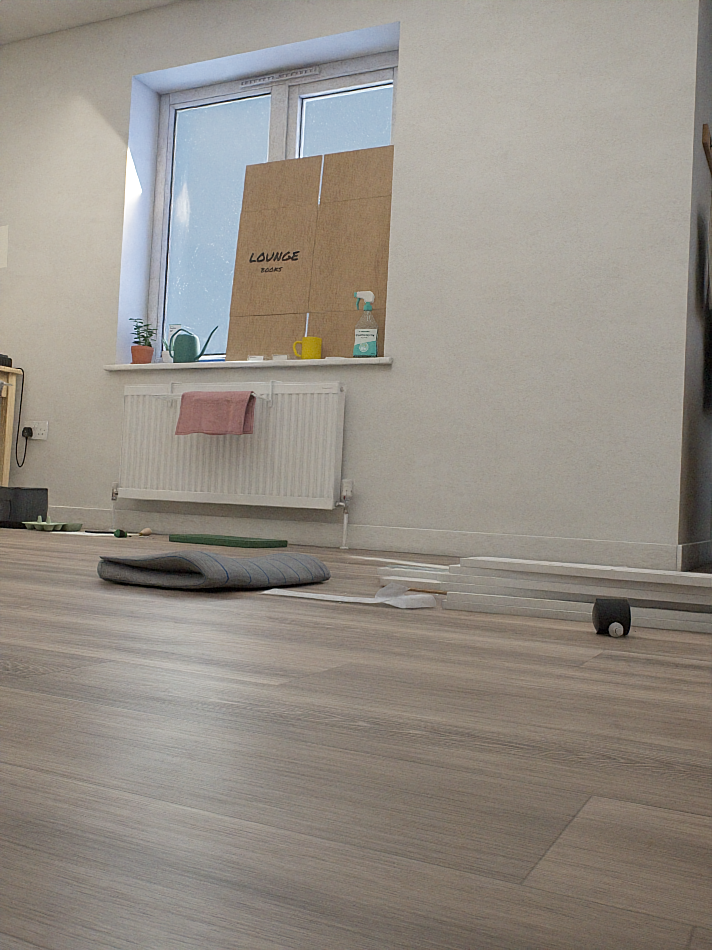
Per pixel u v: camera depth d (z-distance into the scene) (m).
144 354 4.191
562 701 0.890
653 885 0.456
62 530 3.881
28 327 4.456
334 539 3.640
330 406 3.587
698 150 3.271
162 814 0.521
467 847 0.494
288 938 0.381
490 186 3.445
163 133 4.405
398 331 3.581
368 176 3.858
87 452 4.249
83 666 0.944
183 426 3.718
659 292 3.153
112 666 0.952
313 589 1.886
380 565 2.728
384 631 1.316
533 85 3.391
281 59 4.018
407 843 0.495
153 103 4.389
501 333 3.396
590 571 1.576
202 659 1.019
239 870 0.448
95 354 4.259
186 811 0.528
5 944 0.364
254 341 3.993
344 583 2.062
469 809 0.556
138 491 3.982
